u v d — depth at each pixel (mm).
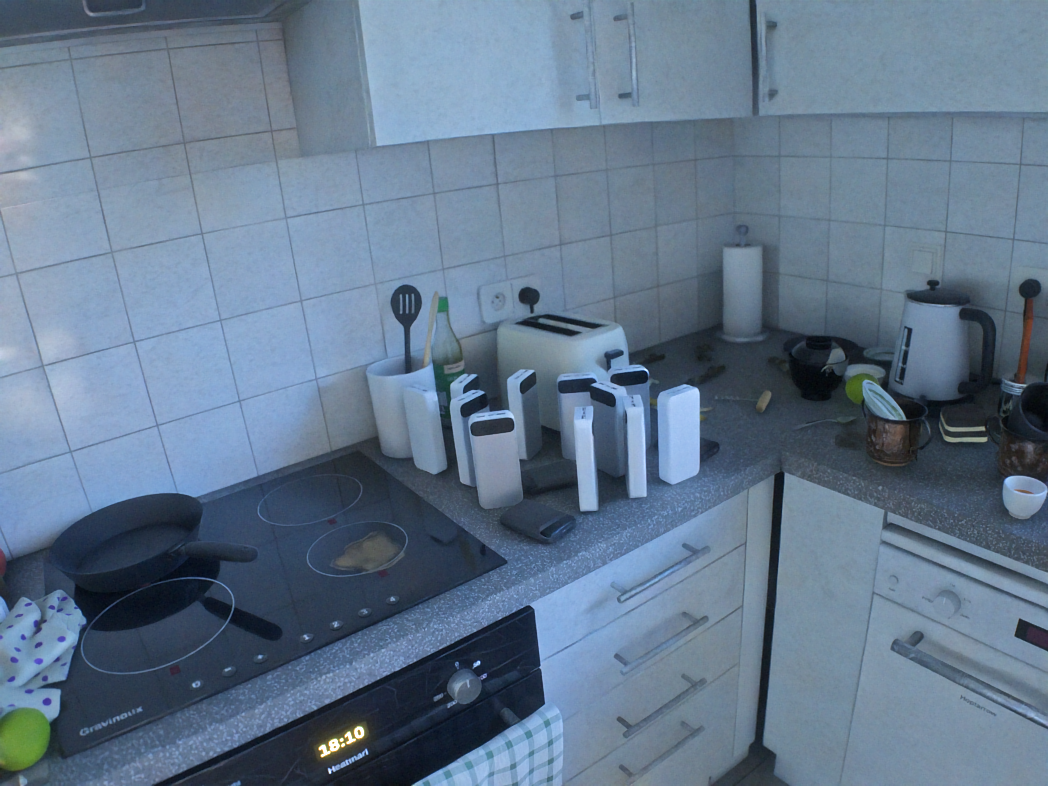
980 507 999
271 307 1254
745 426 1345
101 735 708
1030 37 946
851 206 1626
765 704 1871
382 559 1012
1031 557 911
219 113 1110
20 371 1028
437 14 961
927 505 1029
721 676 1399
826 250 1719
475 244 1470
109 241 1063
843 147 1594
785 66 1306
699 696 1369
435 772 878
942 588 1063
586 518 1085
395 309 1373
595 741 1206
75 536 1062
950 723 1113
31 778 654
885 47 1137
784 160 1735
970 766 1098
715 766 1497
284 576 988
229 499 1225
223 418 1252
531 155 1492
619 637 1165
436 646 886
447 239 1429
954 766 1125
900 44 1114
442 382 1408
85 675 802
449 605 910
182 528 1126
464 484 1223
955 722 1104
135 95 1025
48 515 1104
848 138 1576
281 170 1199
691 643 1299
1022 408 1058
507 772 927
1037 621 942
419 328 1445
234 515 1168
